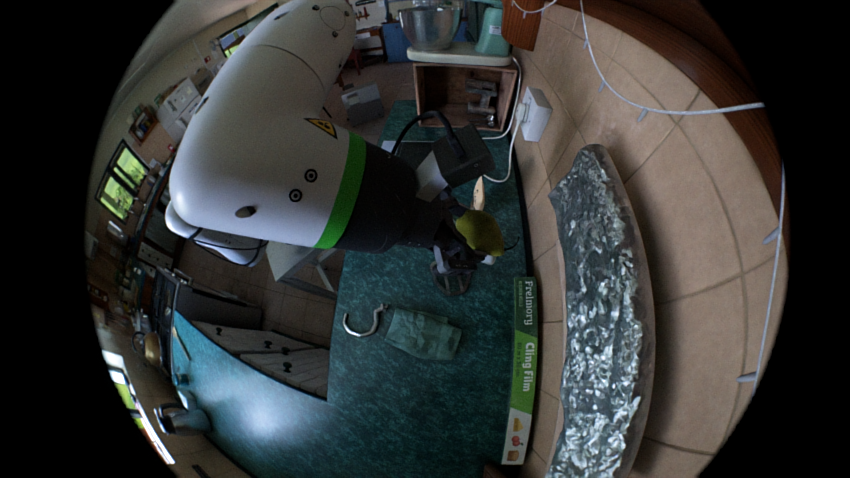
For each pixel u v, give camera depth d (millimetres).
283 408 387
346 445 359
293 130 96
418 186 181
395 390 441
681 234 120
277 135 88
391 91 2537
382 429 391
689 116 80
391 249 598
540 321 466
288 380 492
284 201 101
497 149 760
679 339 99
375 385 445
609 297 143
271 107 82
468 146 153
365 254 593
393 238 171
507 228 621
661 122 126
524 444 315
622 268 135
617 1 79
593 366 137
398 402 427
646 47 95
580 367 152
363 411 412
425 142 750
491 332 501
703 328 71
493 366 464
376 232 157
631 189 203
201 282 1401
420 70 648
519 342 437
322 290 1105
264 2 1272
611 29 138
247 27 1595
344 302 536
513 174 708
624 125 196
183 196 57
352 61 3075
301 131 100
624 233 141
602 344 137
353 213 136
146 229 869
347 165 123
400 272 571
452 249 264
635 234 136
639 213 190
